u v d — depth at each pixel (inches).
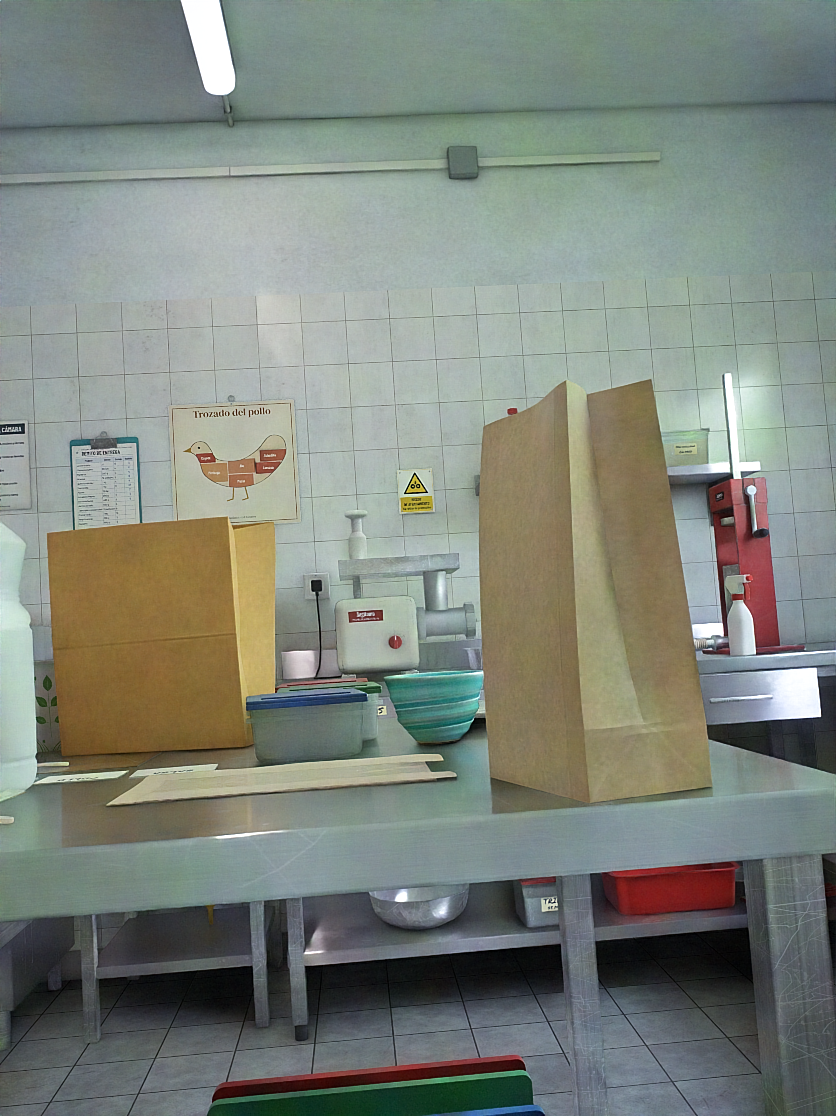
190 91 128.50
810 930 25.21
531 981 114.23
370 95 132.28
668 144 139.98
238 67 123.91
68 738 45.05
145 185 134.92
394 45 121.49
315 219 135.98
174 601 44.87
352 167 136.17
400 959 125.18
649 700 25.49
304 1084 47.72
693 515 135.82
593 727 24.61
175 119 134.99
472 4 114.58
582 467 25.77
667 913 107.29
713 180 139.95
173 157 135.48
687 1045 94.28
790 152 141.00
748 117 141.05
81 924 105.49
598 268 137.87
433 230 136.87
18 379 131.74
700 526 135.76
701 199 139.62
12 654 33.08
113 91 127.33
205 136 135.99
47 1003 117.69
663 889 107.25
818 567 136.30
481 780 29.45
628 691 25.40
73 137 134.86
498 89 132.90
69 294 133.08
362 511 116.16
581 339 136.89
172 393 132.83
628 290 137.88
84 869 23.11
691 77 133.12
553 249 137.70
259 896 23.31
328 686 44.13
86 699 45.05
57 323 132.66
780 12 120.04
